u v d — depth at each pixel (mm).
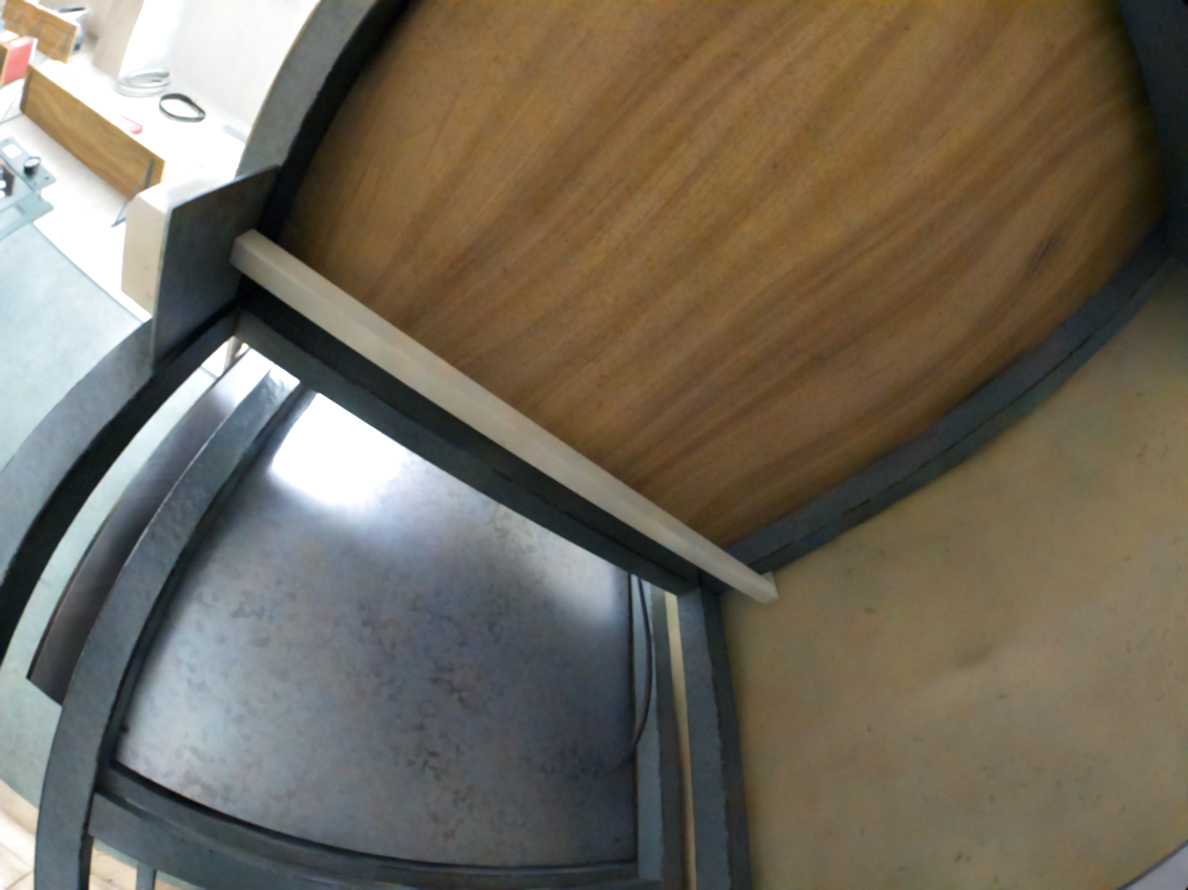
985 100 146
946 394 319
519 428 290
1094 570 189
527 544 523
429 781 279
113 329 850
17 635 324
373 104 188
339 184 222
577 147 214
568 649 472
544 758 364
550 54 176
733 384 327
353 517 375
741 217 238
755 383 326
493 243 256
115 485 728
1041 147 151
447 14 155
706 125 201
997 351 281
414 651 345
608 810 367
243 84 1579
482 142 211
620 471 398
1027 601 236
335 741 250
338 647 298
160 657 185
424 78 181
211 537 262
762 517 443
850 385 321
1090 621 174
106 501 689
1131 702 105
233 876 110
